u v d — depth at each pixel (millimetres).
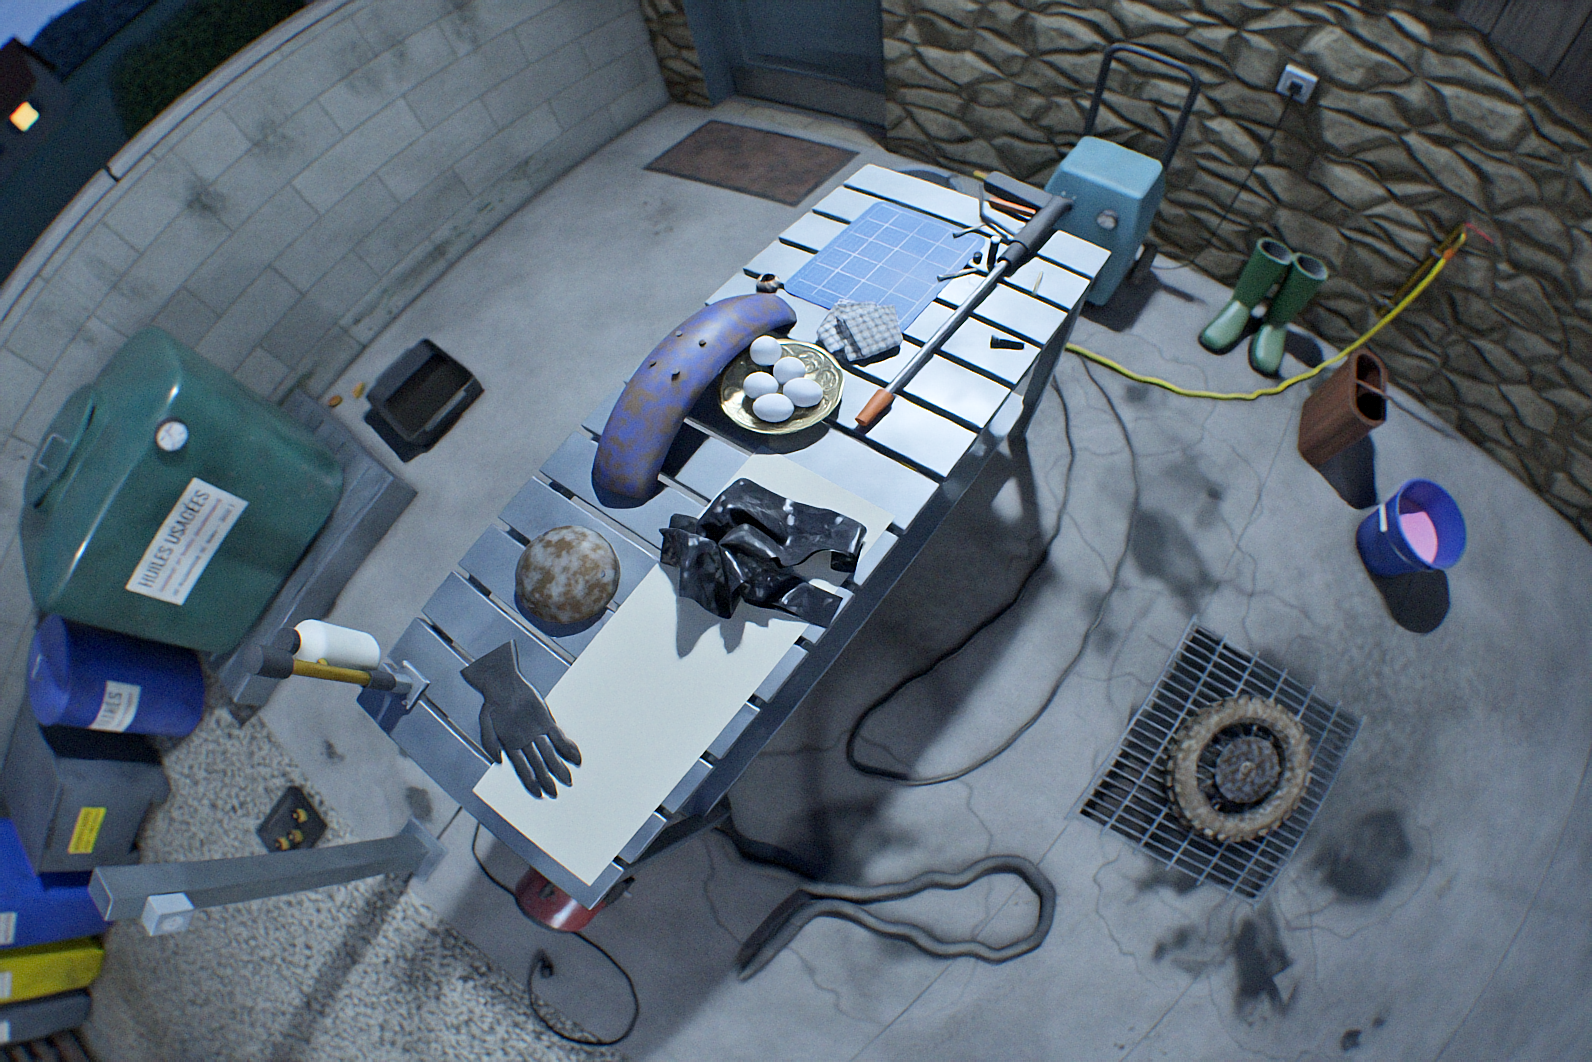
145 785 1408
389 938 1340
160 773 1534
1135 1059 1088
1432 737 1293
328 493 1621
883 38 1826
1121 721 1443
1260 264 1526
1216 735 1399
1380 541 1393
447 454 1884
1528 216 873
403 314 2156
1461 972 970
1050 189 1544
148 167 969
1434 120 879
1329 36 885
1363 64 891
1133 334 1832
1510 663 1318
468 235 2193
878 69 1998
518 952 1326
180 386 1055
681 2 1861
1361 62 890
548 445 1855
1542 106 609
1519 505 1492
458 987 1283
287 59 1102
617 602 849
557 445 1852
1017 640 1541
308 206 1537
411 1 1265
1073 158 1477
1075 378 1789
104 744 1367
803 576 841
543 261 2161
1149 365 1788
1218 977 1151
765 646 812
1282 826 1284
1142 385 1764
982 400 912
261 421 1355
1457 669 1349
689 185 2241
